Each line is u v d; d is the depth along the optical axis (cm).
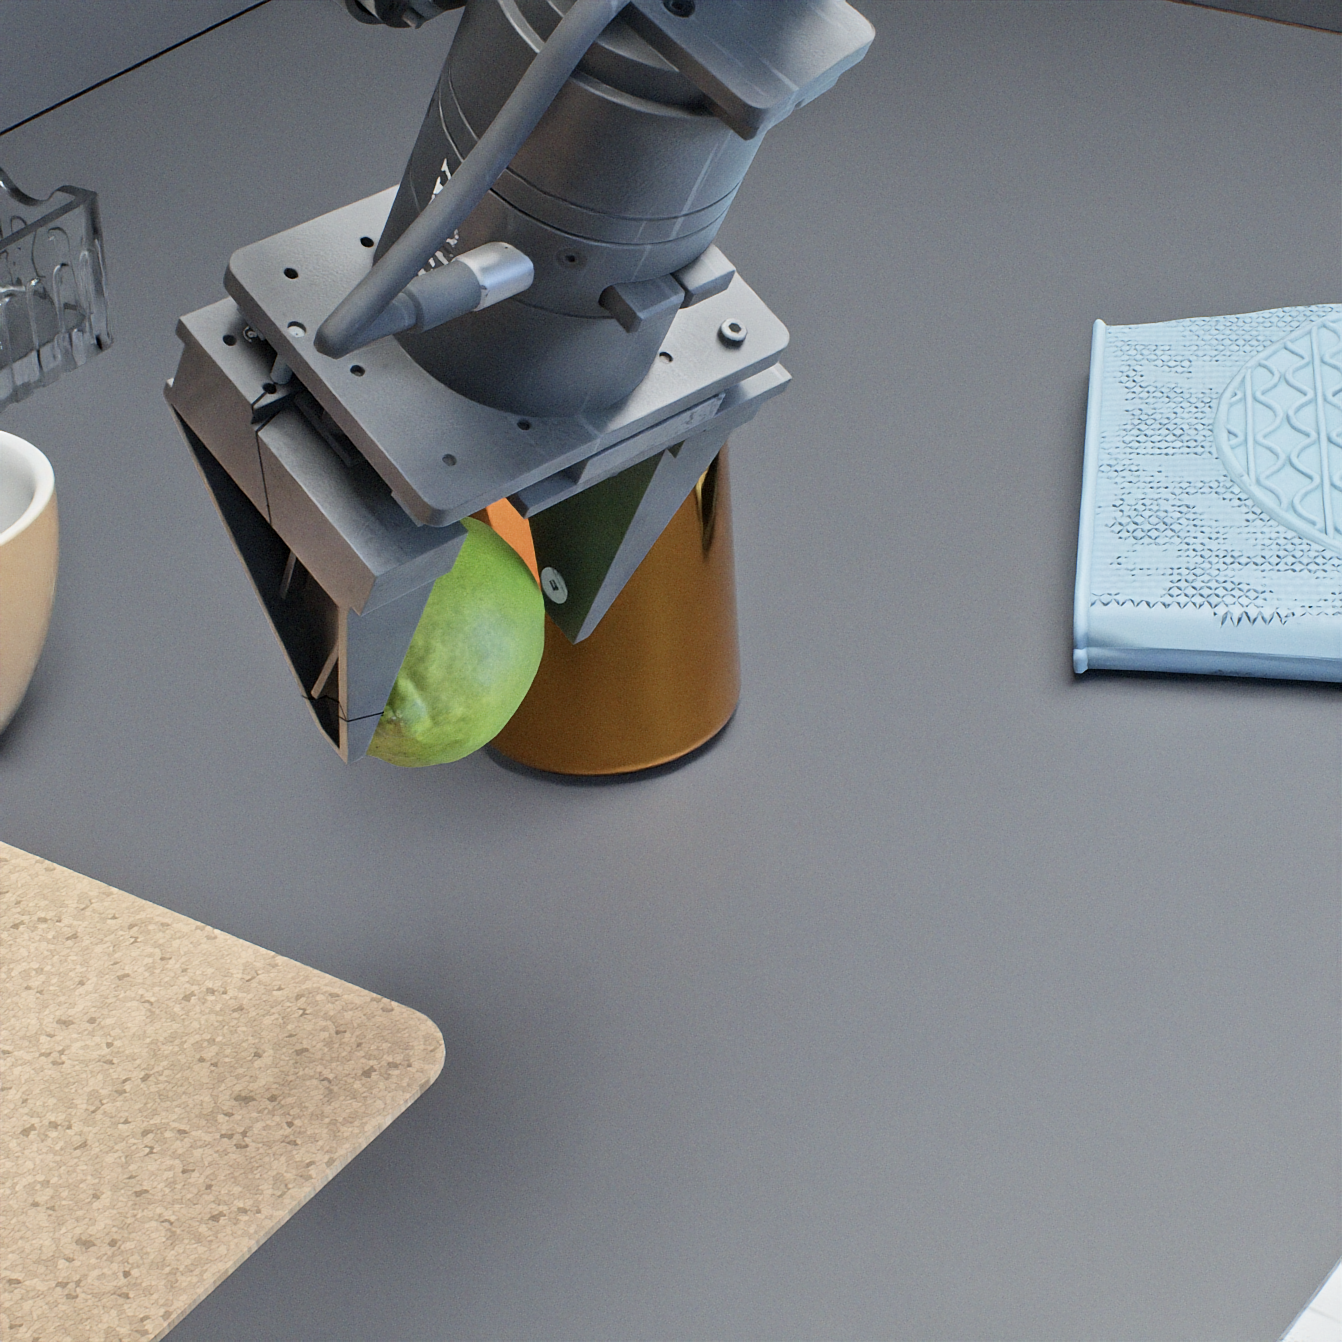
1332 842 85.0
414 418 63.6
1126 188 119.3
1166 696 91.2
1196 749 89.0
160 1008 81.6
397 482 63.0
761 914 83.9
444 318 60.1
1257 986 80.3
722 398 67.9
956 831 86.4
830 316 112.0
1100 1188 74.5
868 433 104.9
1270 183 118.9
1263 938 81.8
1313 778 87.5
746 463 103.7
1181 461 97.1
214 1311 72.8
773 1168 75.7
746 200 120.3
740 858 85.9
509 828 87.7
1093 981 80.8
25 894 86.0
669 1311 71.9
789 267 115.4
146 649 96.4
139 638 96.9
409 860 86.7
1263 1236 72.9
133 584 99.6
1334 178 119.0
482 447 63.8
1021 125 124.6
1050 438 103.9
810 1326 71.3
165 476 105.2
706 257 62.8
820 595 96.8
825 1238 73.6
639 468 71.0
